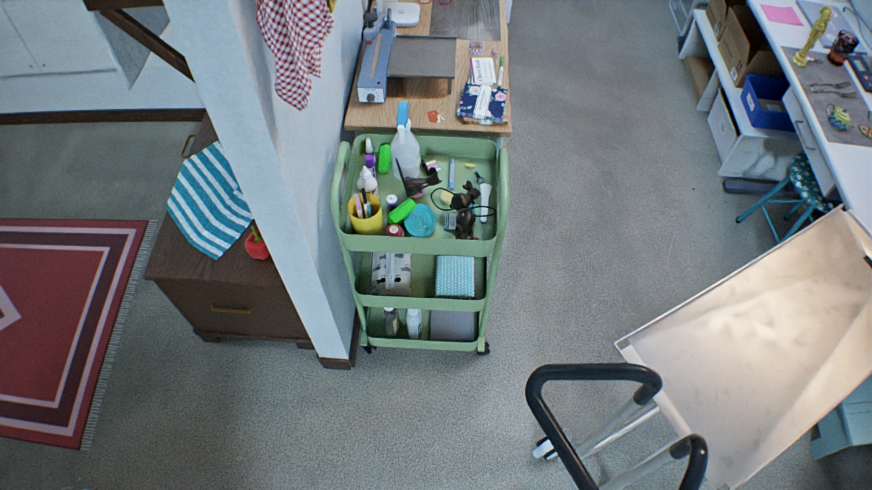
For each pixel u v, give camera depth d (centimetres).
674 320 105.5
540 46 292.2
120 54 100.0
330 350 181.1
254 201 112.5
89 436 176.0
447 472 174.8
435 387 190.4
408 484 172.5
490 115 151.2
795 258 113.7
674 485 171.9
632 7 316.9
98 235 221.6
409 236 138.7
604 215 231.4
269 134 95.4
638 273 216.2
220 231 163.5
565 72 280.9
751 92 218.7
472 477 174.0
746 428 93.5
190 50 79.7
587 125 260.1
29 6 196.3
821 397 96.3
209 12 73.8
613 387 190.8
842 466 172.6
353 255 189.0
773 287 109.7
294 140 111.1
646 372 85.2
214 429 180.1
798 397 96.5
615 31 302.4
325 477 173.0
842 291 109.2
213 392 187.2
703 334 103.9
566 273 215.8
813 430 180.5
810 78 175.7
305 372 192.4
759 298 108.2
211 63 81.9
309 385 189.8
